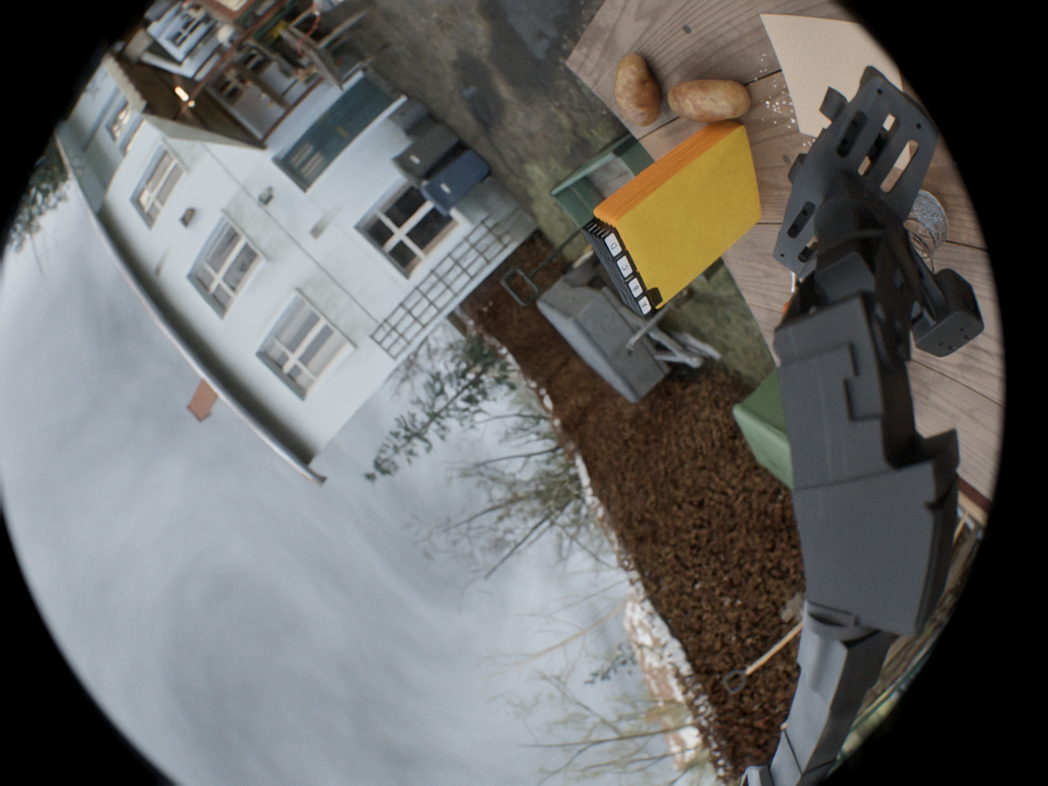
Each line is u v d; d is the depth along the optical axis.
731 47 0.203
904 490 0.057
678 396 3.447
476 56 1.991
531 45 1.475
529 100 2.115
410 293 5.336
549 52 1.438
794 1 0.097
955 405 0.183
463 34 1.784
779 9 0.117
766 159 0.299
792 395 0.107
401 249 5.311
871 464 0.072
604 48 0.351
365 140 4.557
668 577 2.213
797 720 0.083
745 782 0.104
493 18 1.416
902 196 0.084
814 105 0.177
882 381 0.070
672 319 3.470
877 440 0.069
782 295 0.472
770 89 0.211
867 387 0.075
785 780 0.063
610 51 0.348
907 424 0.071
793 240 0.168
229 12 1.691
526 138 2.774
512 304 5.939
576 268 3.563
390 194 5.002
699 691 1.393
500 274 5.465
